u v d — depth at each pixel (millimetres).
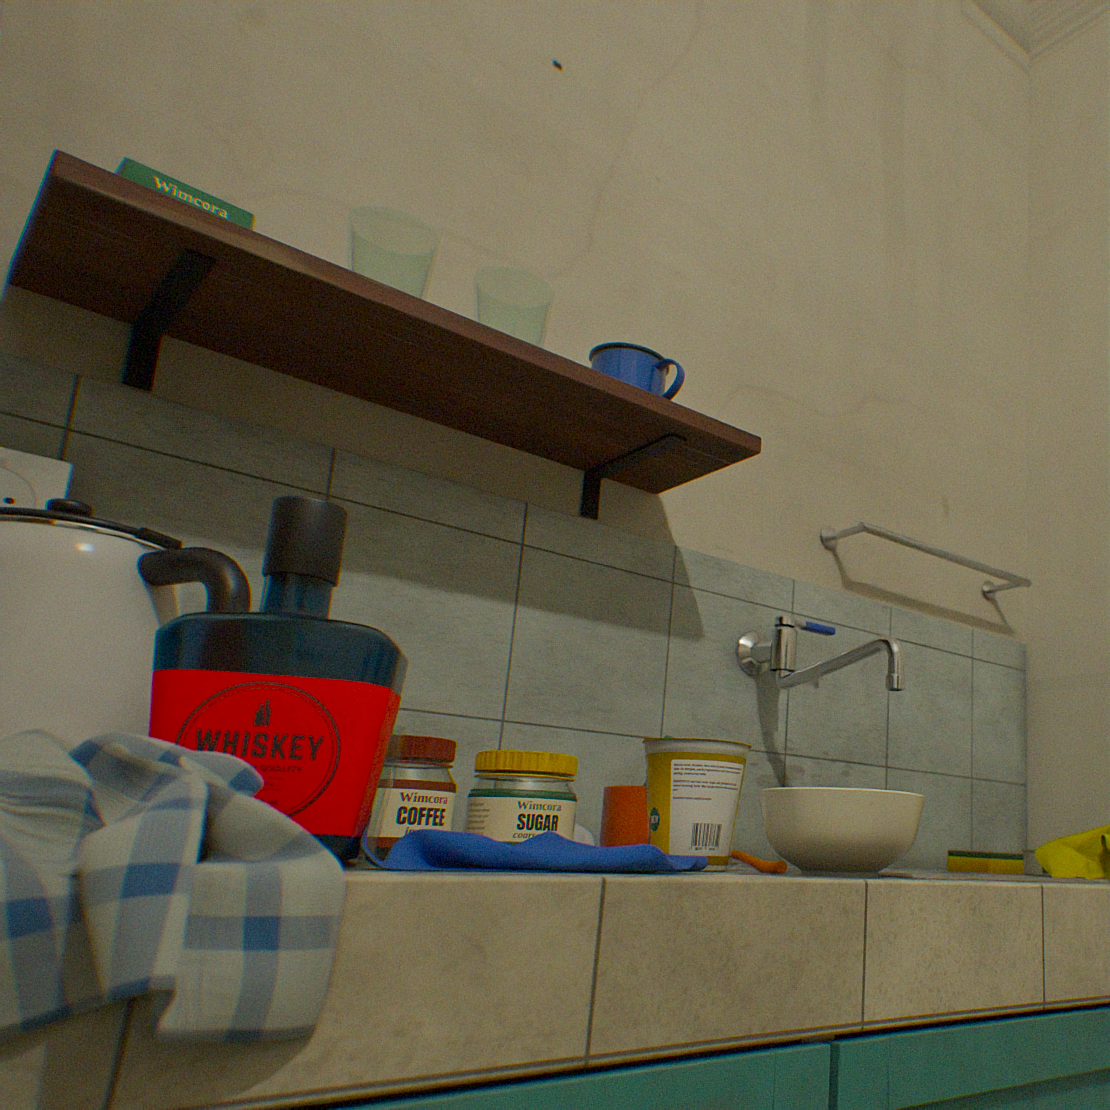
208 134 1054
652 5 1485
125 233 837
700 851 870
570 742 1226
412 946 506
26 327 931
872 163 1786
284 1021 455
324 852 489
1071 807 1789
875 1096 699
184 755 505
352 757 637
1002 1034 799
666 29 1497
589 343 1332
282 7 1124
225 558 732
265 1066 457
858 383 1686
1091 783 1769
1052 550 1917
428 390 1088
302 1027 464
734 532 1457
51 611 691
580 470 1296
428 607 1130
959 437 1861
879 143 1806
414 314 943
